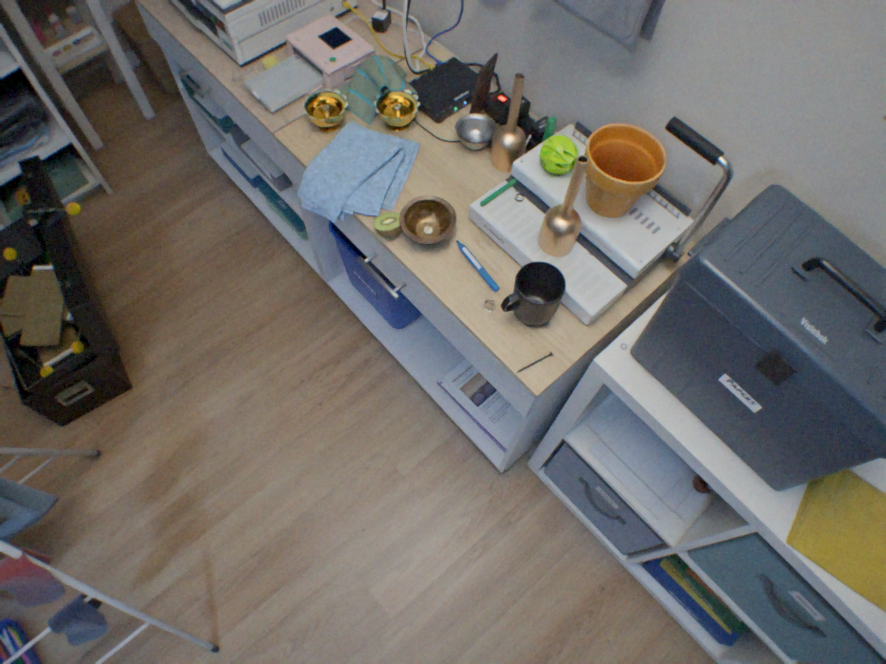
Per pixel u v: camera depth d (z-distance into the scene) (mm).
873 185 818
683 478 1286
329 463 1678
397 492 1648
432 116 1276
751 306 703
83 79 2261
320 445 1700
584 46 1095
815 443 751
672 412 958
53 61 1888
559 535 1607
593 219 1081
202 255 1973
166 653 1441
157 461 1662
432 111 1268
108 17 2163
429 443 1712
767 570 975
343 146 1212
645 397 968
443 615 1510
